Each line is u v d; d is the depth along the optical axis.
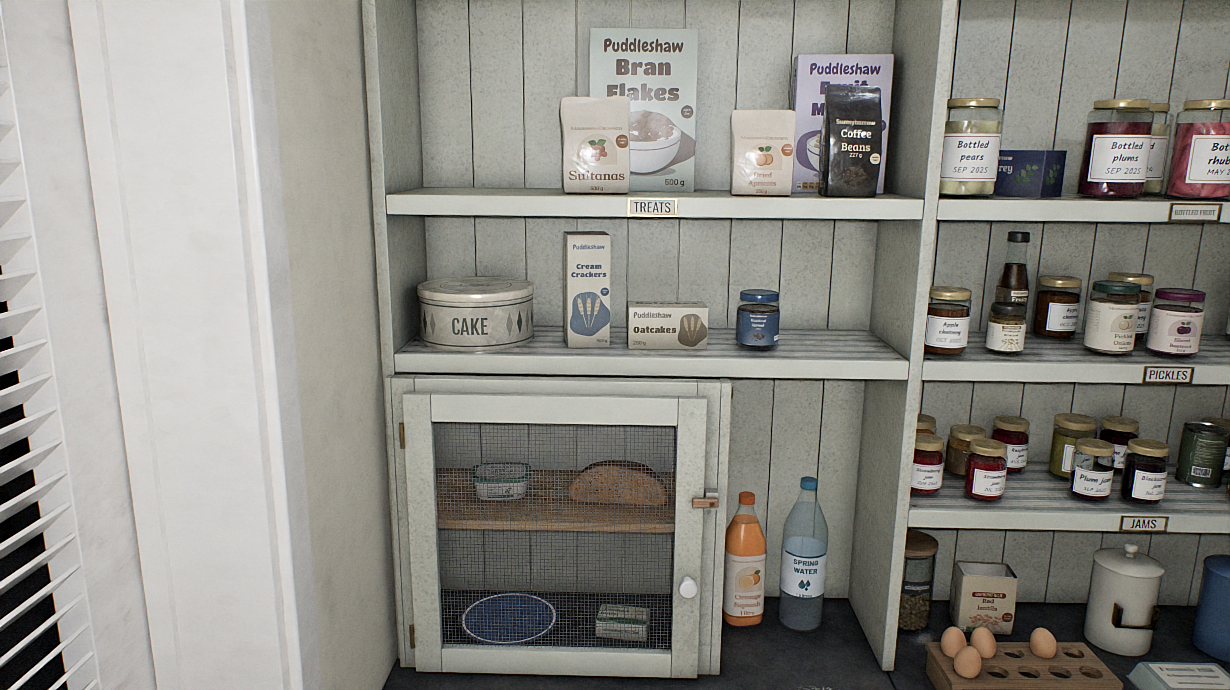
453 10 1.598
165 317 0.989
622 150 1.441
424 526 1.505
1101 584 1.657
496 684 1.548
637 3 1.585
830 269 1.688
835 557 1.829
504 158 1.657
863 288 1.694
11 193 0.853
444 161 1.662
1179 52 1.576
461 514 1.579
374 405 1.479
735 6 1.581
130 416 1.006
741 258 1.688
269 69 0.994
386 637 1.572
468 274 1.712
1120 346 1.486
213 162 0.947
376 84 1.380
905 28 1.509
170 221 0.963
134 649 1.047
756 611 1.728
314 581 1.209
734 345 1.565
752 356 1.484
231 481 1.034
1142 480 1.524
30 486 4.736
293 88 1.110
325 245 1.233
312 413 1.192
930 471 1.561
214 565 1.061
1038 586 1.830
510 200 1.416
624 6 1.587
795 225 1.670
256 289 0.999
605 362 1.475
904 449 1.495
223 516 1.045
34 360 0.893
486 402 1.449
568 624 1.744
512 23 1.600
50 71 0.882
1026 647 1.565
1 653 3.189
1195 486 1.634
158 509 1.034
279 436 1.042
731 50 1.599
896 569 1.548
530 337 1.582
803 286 1.697
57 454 0.916
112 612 1.001
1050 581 1.827
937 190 1.392
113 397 0.997
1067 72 1.590
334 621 1.293
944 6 1.327
